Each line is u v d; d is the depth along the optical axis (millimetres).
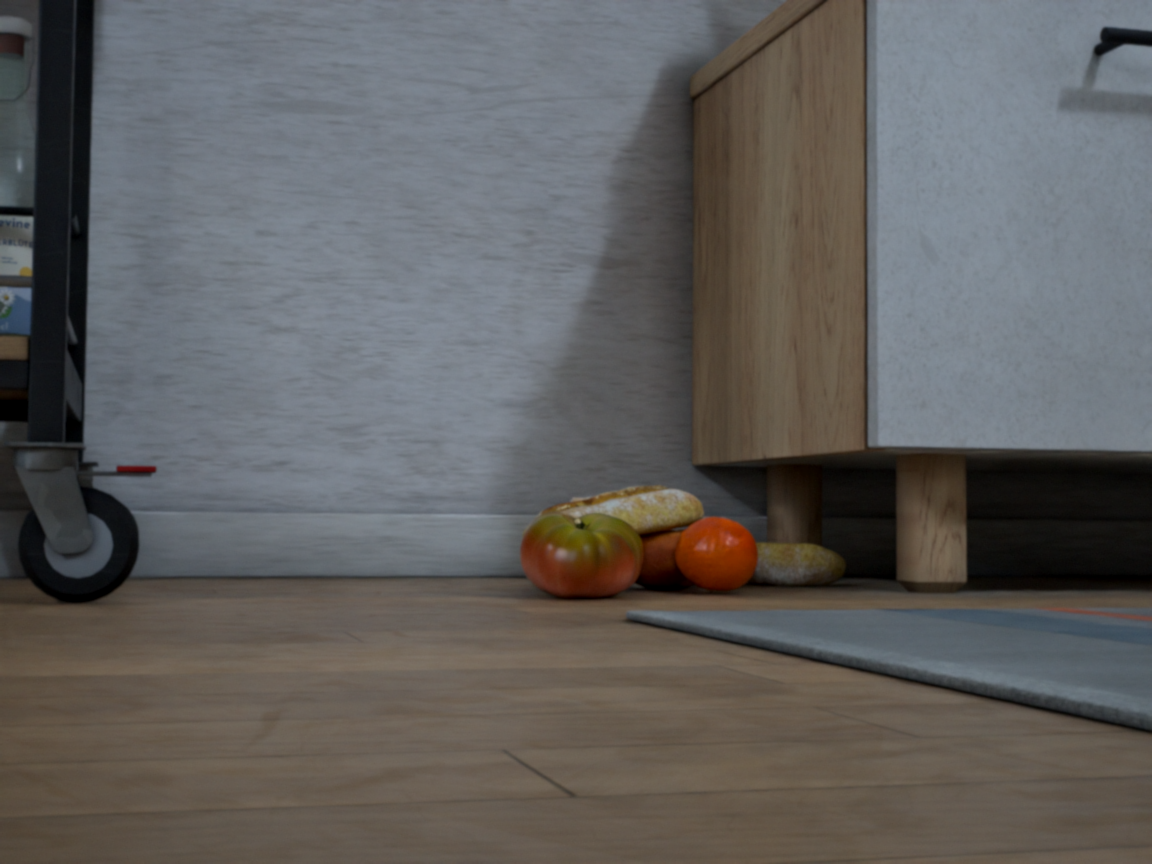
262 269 1524
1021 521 1697
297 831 296
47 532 1033
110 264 1489
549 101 1603
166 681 560
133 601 1077
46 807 318
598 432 1598
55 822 302
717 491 1626
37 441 1040
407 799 330
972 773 370
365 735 426
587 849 282
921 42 1243
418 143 1568
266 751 396
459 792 339
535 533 1158
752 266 1469
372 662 640
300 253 1534
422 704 498
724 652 702
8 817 307
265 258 1525
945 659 616
